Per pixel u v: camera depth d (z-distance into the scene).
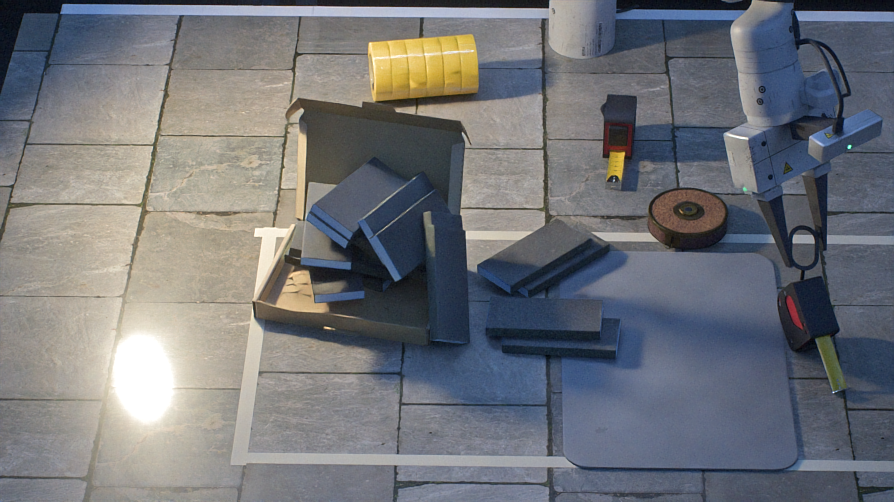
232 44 3.493
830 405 2.888
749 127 2.867
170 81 3.420
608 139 3.250
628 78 3.425
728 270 3.083
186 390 2.909
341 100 3.383
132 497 2.766
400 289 3.030
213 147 3.296
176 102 3.379
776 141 2.856
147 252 3.117
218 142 3.305
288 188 3.224
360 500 2.762
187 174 3.248
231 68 3.445
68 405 2.888
